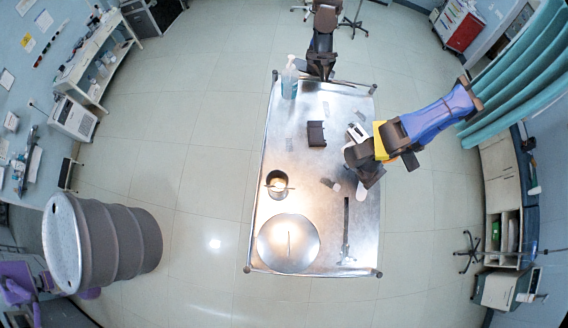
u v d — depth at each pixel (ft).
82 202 2.355
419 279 4.031
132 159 5.135
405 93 5.949
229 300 3.994
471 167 5.080
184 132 5.407
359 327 3.689
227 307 3.925
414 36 7.239
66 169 4.224
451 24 5.740
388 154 1.319
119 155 5.176
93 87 4.922
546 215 1.780
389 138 1.243
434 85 6.186
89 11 3.683
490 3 3.238
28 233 3.633
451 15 5.504
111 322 3.267
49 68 2.869
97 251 2.122
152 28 6.355
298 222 1.551
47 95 3.139
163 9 6.183
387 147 1.270
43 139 3.283
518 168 2.901
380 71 6.228
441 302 3.667
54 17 2.053
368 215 2.002
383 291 4.009
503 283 2.236
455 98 0.941
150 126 5.491
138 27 6.175
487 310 3.038
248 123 5.484
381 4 8.144
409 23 7.658
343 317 3.825
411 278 4.066
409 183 4.940
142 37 6.850
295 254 1.459
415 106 5.787
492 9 3.307
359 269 1.814
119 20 4.691
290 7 7.490
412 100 5.865
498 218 4.037
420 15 8.228
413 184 4.929
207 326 3.696
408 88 6.034
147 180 4.935
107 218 2.764
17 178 1.950
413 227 4.539
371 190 2.090
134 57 6.693
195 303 3.910
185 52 6.538
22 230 3.548
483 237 4.220
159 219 4.599
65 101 3.565
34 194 2.809
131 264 3.028
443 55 6.967
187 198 4.806
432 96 5.986
